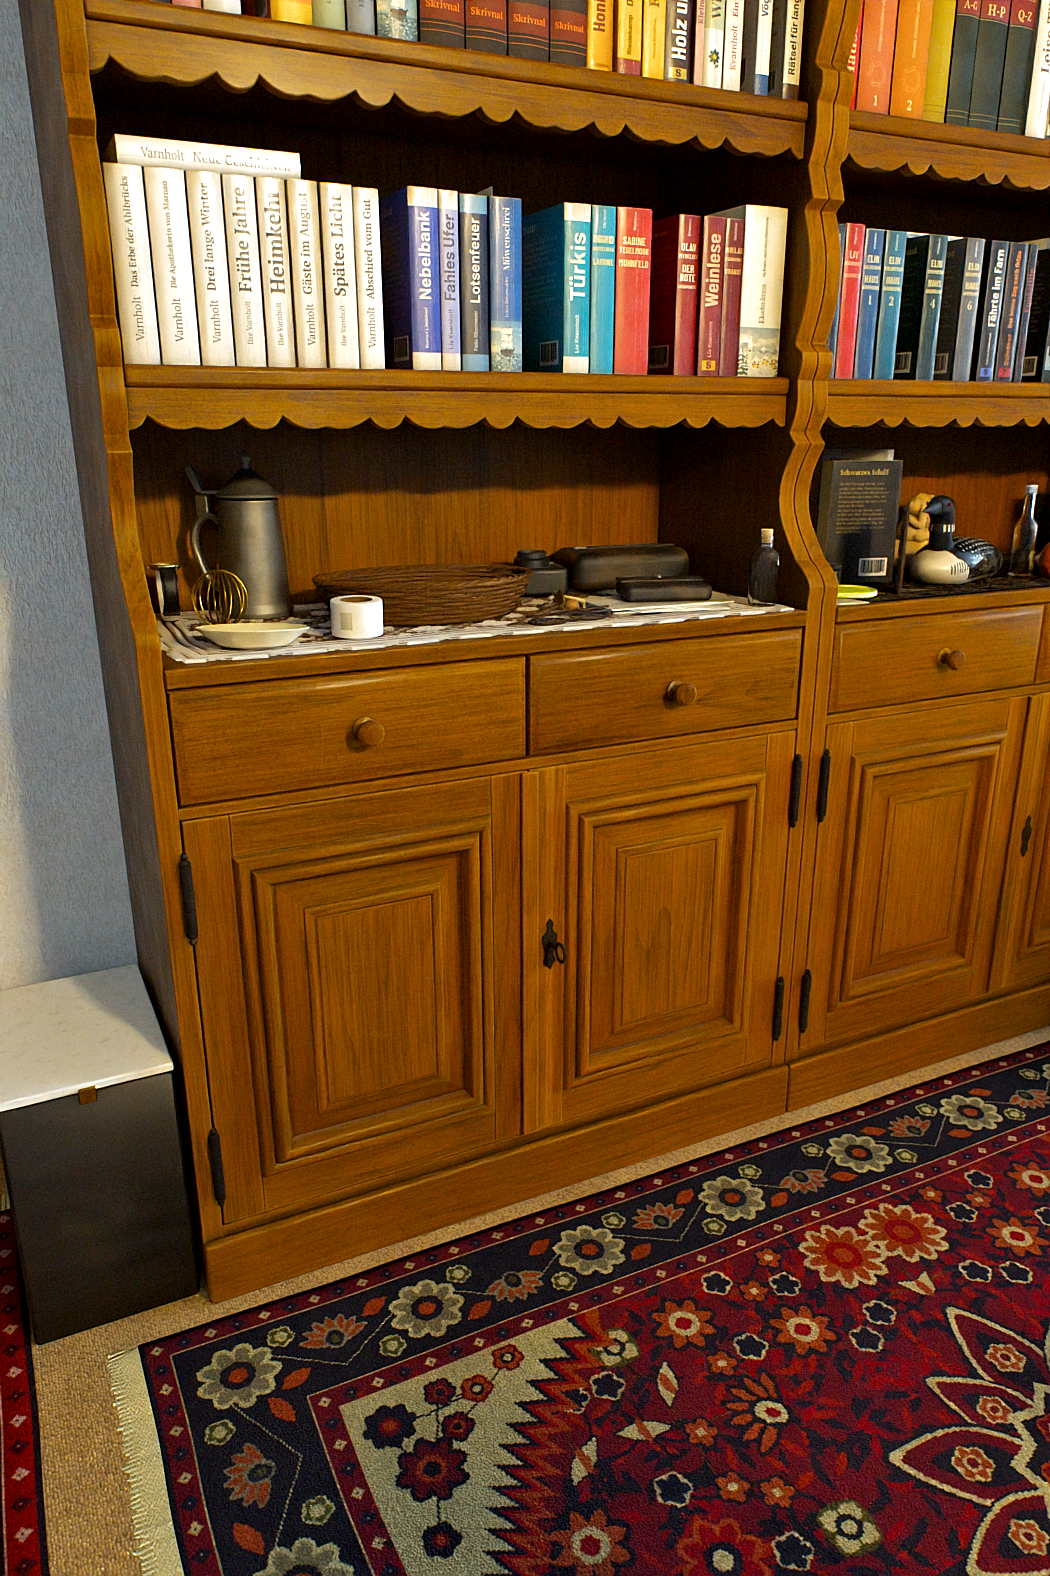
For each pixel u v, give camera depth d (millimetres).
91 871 1535
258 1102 1317
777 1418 1200
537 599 1568
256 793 1215
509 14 1179
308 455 1497
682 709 1435
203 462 1440
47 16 1026
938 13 1415
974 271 1549
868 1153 1636
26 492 1368
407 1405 1217
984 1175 1587
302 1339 1305
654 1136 1617
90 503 1291
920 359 1552
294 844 1250
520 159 1513
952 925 1797
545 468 1658
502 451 1620
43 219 1296
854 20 1324
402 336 1254
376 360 1217
